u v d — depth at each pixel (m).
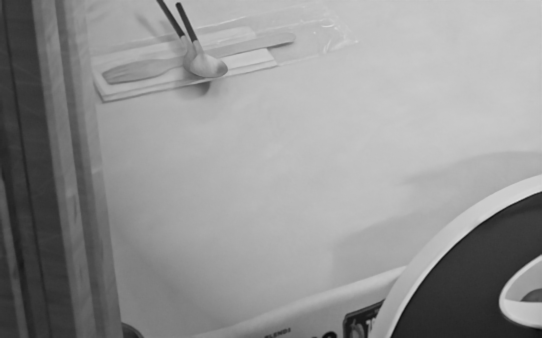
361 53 1.132
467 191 0.955
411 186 0.960
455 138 1.017
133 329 0.643
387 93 1.074
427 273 0.505
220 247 0.895
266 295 0.851
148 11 1.196
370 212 0.932
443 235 0.511
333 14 1.194
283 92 1.074
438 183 0.964
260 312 0.836
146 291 0.852
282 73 1.101
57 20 0.257
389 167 0.981
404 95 1.072
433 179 0.968
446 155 0.996
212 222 0.919
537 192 0.514
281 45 1.143
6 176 0.263
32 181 0.259
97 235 0.279
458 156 0.995
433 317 0.509
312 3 1.212
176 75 1.090
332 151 0.999
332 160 0.989
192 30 1.129
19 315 0.275
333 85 1.085
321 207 0.936
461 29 1.171
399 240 0.904
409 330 0.506
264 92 1.074
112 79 1.079
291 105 1.057
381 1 1.217
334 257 0.887
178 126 1.027
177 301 0.844
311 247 0.896
